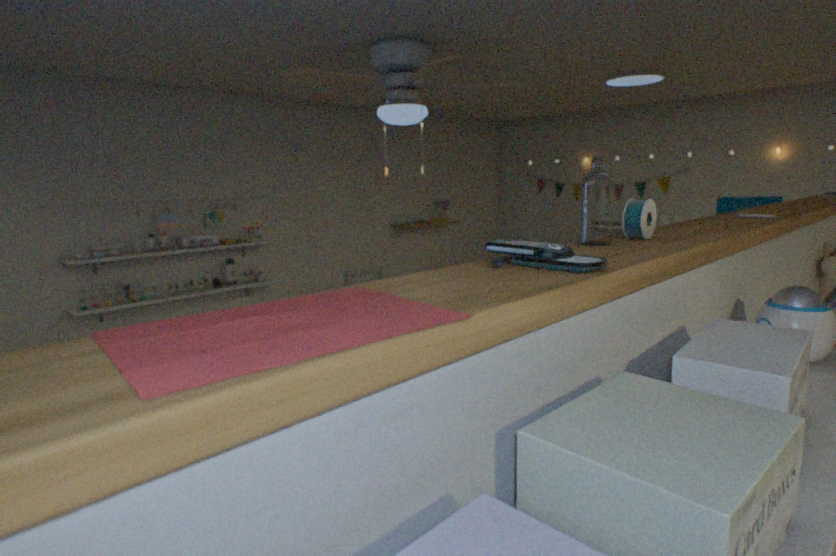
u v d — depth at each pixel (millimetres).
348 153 4177
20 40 2157
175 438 230
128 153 3069
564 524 389
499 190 5617
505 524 331
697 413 435
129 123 3058
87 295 2996
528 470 408
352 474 331
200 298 3454
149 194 3171
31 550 214
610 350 583
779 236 1119
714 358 534
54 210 2846
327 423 313
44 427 212
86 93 2895
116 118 3009
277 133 3724
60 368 281
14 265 2749
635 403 456
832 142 3615
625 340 609
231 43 2249
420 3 1791
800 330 623
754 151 3938
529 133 5267
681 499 322
